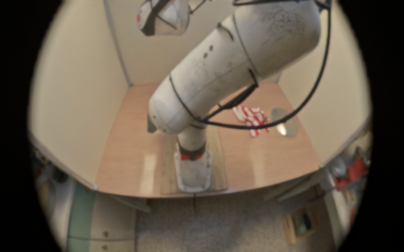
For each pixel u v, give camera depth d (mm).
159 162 568
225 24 156
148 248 898
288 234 889
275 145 627
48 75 227
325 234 819
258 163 570
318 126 573
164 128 247
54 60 244
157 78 908
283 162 568
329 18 86
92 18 407
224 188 498
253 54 140
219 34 164
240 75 172
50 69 232
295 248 833
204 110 253
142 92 863
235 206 1152
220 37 162
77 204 381
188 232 1013
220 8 601
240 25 134
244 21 129
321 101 538
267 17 109
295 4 85
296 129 681
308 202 1086
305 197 1130
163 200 1175
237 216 1095
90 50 445
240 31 136
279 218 1044
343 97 381
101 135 573
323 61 115
